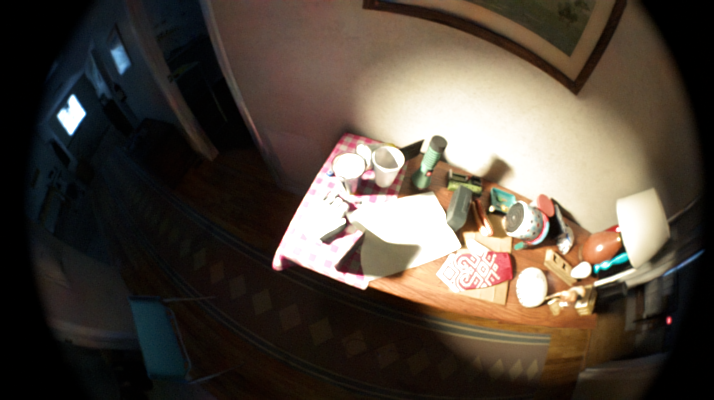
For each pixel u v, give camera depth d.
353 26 0.412
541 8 0.176
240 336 1.001
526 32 0.247
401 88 0.546
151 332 0.409
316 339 1.057
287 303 1.151
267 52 0.541
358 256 0.544
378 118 0.679
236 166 1.628
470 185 0.653
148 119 1.302
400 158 0.585
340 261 0.461
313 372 0.948
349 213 0.592
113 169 1.572
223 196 1.483
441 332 1.102
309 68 0.573
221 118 1.971
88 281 0.424
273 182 1.566
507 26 0.261
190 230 1.311
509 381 0.867
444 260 0.548
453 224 0.551
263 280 1.205
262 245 1.323
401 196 0.639
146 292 0.981
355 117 0.710
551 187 0.584
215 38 0.479
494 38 0.299
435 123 0.610
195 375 0.765
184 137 1.446
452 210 0.554
